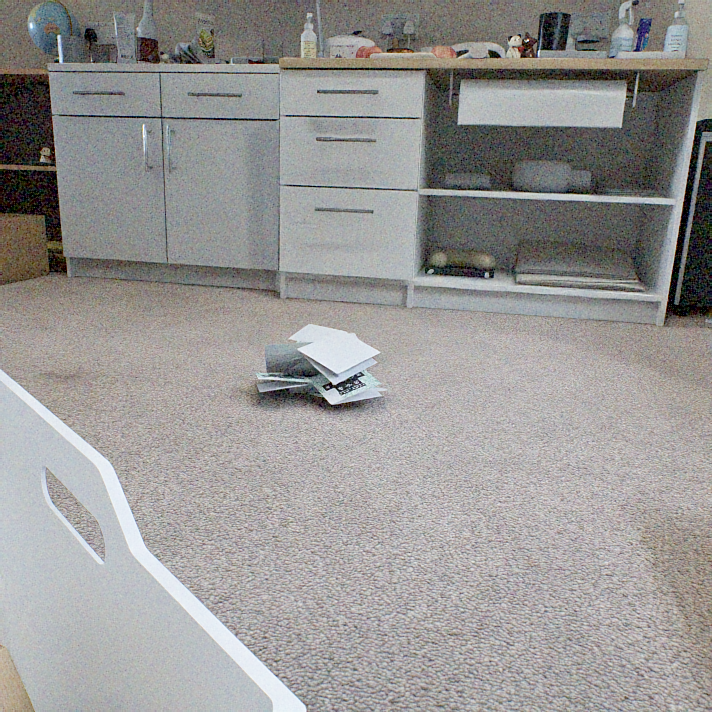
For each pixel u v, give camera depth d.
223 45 2.733
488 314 2.234
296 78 2.166
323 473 1.005
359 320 2.070
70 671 0.408
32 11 2.642
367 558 0.786
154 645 0.296
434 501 0.930
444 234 2.693
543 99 2.039
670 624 0.688
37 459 0.400
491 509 0.914
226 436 1.131
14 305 2.105
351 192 2.223
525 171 2.305
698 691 0.598
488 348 1.784
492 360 1.667
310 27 2.332
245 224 2.450
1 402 0.449
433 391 1.409
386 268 2.263
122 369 1.483
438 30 2.554
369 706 0.568
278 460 1.044
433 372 1.546
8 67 2.946
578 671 0.617
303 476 0.992
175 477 0.974
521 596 0.725
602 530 0.869
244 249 2.475
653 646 0.654
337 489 0.955
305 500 0.920
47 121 2.943
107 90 2.429
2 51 2.933
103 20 2.808
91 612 0.360
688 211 2.223
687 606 0.719
